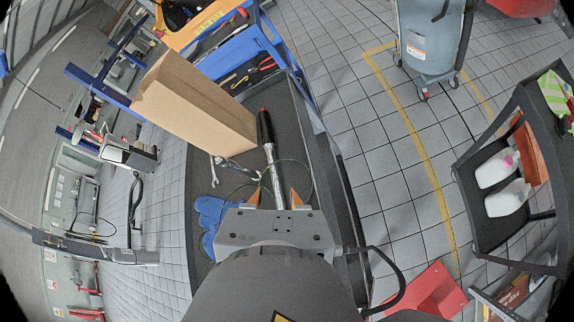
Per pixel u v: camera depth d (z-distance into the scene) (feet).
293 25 6.950
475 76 2.991
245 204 0.705
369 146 3.895
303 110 1.754
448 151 2.995
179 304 4.541
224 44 2.422
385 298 2.560
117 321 6.313
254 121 1.740
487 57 2.839
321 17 6.369
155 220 6.646
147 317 5.009
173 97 0.992
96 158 16.116
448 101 3.269
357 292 1.780
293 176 1.385
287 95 1.707
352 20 5.556
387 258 0.444
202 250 1.519
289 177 1.397
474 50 3.107
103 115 18.117
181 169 6.789
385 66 4.361
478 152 2.301
